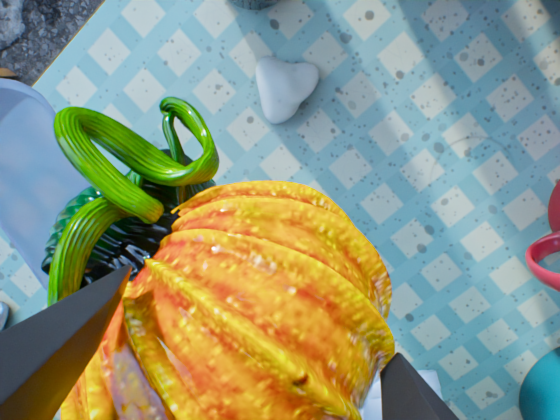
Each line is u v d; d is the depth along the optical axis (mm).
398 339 315
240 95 280
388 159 283
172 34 274
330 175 288
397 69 268
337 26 265
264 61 263
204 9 269
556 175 277
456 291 302
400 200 289
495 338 308
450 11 258
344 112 277
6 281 329
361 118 277
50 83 288
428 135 277
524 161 276
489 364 314
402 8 259
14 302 333
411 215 291
